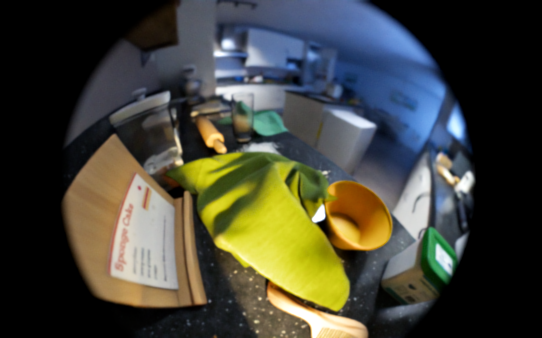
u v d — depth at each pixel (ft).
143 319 0.267
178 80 3.205
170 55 2.465
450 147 1.675
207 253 0.610
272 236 0.576
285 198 0.651
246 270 0.570
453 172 1.655
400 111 11.202
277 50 8.634
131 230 0.347
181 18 1.681
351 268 0.568
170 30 0.873
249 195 0.714
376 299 0.412
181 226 0.660
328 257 0.515
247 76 10.299
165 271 0.414
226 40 6.695
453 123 2.515
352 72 14.563
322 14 3.526
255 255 0.535
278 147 1.407
